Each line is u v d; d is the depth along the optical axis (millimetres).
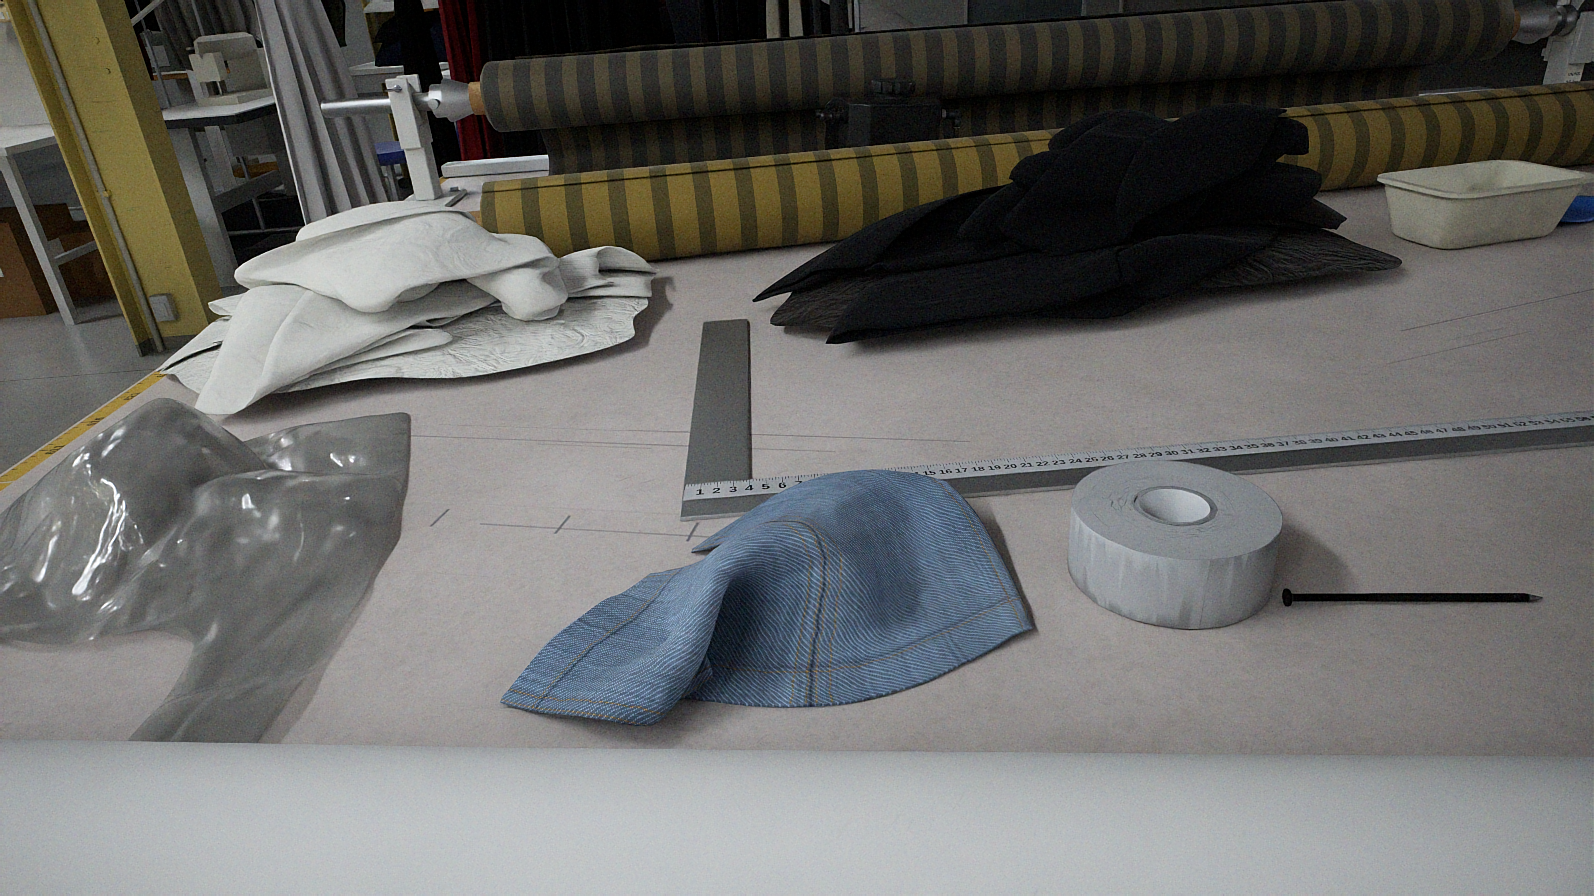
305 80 3149
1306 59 1411
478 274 800
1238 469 571
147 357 3731
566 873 259
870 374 746
